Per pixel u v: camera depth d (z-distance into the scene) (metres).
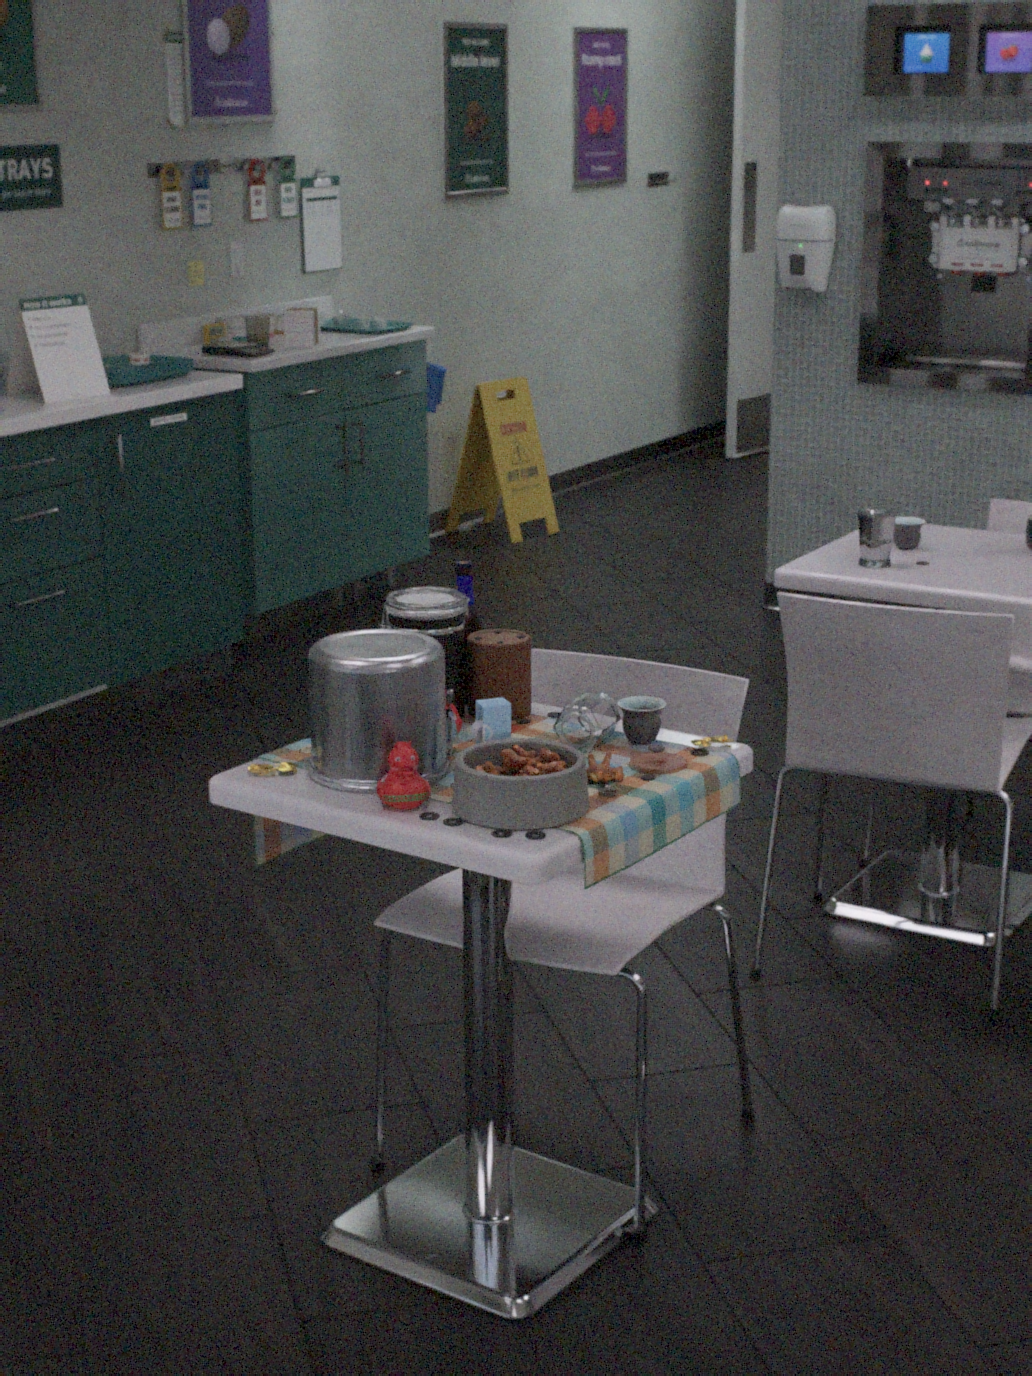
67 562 5.528
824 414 6.733
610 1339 2.952
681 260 9.656
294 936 4.344
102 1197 3.334
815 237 6.491
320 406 6.675
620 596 7.176
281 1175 3.398
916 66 6.281
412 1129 3.545
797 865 4.721
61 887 4.614
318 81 7.109
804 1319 2.997
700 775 2.968
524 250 8.435
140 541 5.770
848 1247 3.180
